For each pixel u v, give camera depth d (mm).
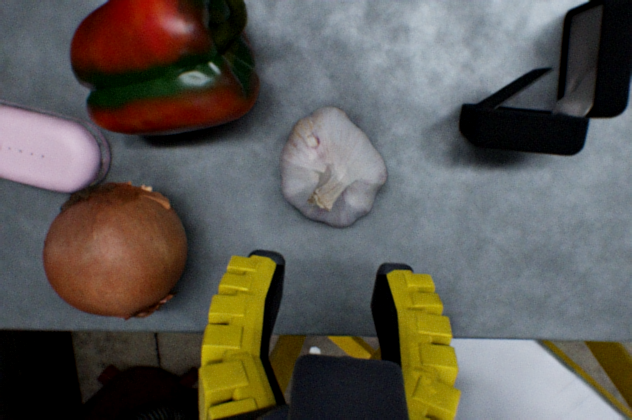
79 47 255
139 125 266
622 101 231
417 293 191
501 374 408
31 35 321
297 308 339
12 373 1193
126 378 1288
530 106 292
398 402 106
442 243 317
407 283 196
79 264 268
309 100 308
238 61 278
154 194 298
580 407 406
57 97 328
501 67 290
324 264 330
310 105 308
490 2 283
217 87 252
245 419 138
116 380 1290
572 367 426
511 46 287
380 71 299
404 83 299
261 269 194
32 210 348
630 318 312
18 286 363
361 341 1170
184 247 301
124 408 1170
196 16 237
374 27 294
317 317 339
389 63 297
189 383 1337
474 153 302
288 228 327
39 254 355
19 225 352
